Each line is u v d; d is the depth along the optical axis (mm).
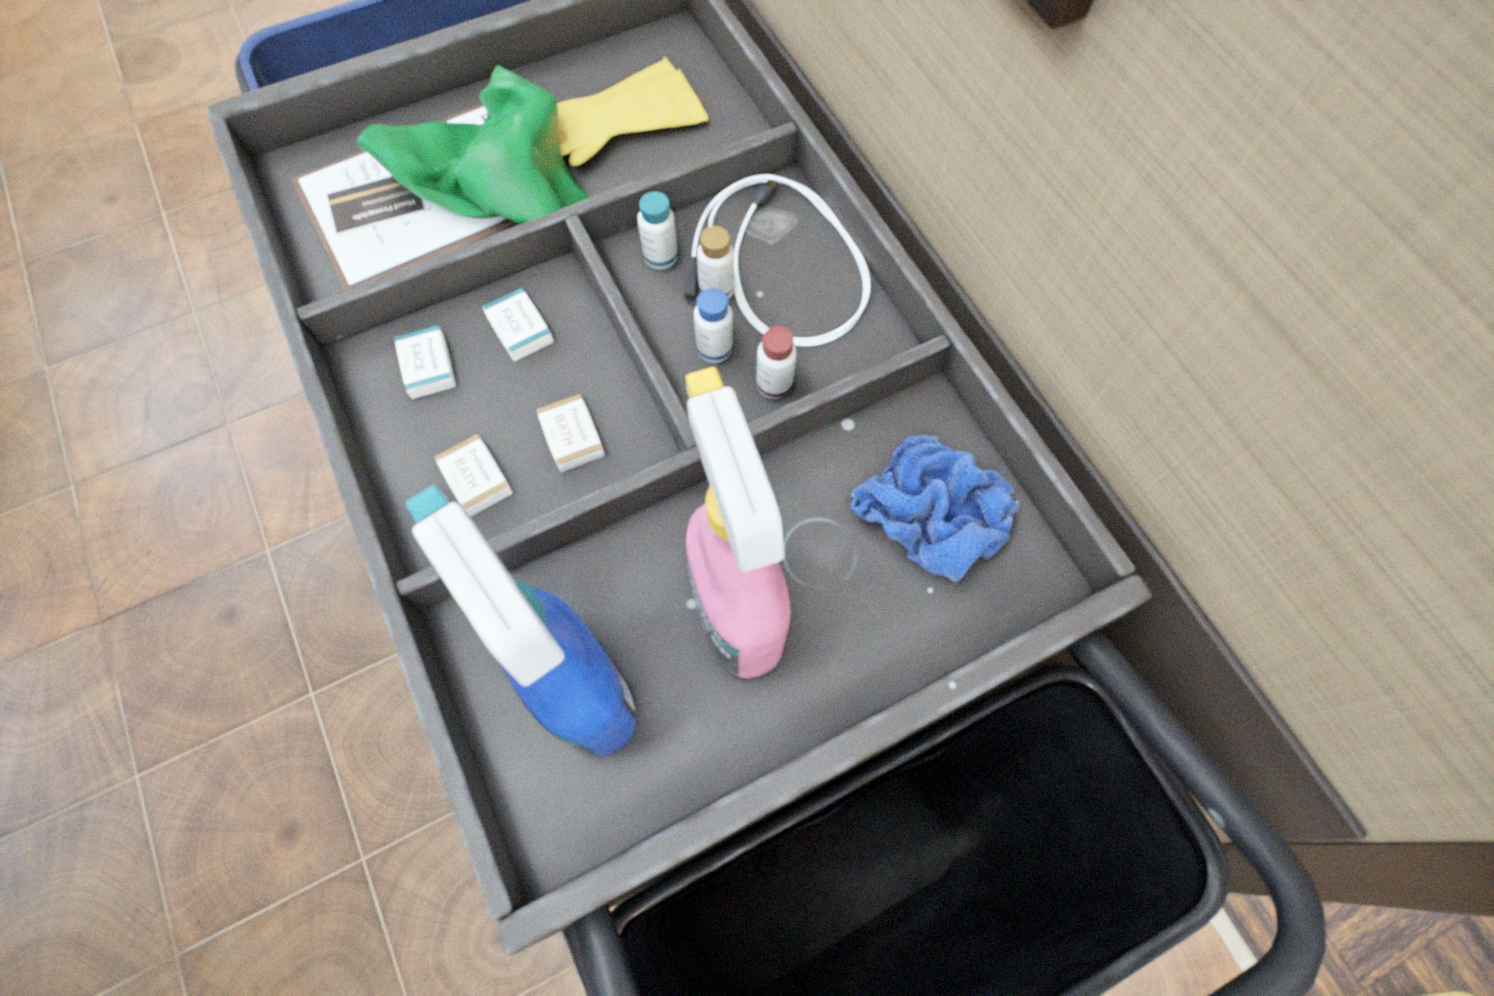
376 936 1421
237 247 1983
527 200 748
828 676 629
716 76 873
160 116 2144
